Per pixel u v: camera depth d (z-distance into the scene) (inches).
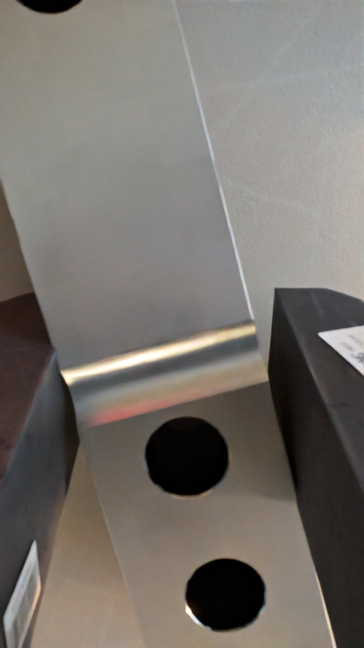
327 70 4.05
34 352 3.07
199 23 4.00
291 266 4.28
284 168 4.16
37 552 2.64
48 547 2.86
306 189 4.18
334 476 2.45
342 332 3.21
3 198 4.21
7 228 4.25
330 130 4.11
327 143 4.13
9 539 2.21
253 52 4.03
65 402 3.34
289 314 3.46
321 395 2.65
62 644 4.82
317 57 4.03
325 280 4.30
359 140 4.13
